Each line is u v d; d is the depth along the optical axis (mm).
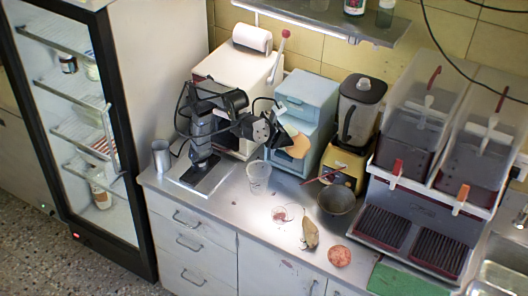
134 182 2162
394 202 1874
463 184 1533
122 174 2151
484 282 1714
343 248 1791
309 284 1916
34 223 3030
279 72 2091
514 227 1915
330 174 1981
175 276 2475
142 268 2653
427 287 1729
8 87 2552
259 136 1525
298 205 1974
